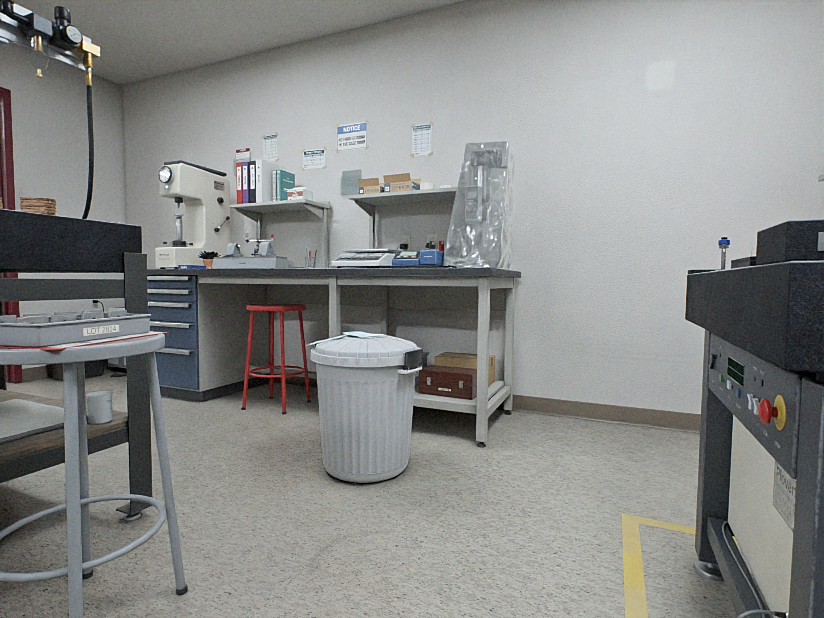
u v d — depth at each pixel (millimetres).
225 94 3651
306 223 3400
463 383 2356
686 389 2464
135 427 1484
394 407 1781
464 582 1212
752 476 999
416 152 3020
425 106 2981
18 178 3439
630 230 2535
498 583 1209
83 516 1189
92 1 2879
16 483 1773
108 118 4031
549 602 1139
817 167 2199
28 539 1393
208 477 1842
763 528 918
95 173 3945
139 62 3683
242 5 2907
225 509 1586
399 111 3056
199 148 3791
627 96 2509
